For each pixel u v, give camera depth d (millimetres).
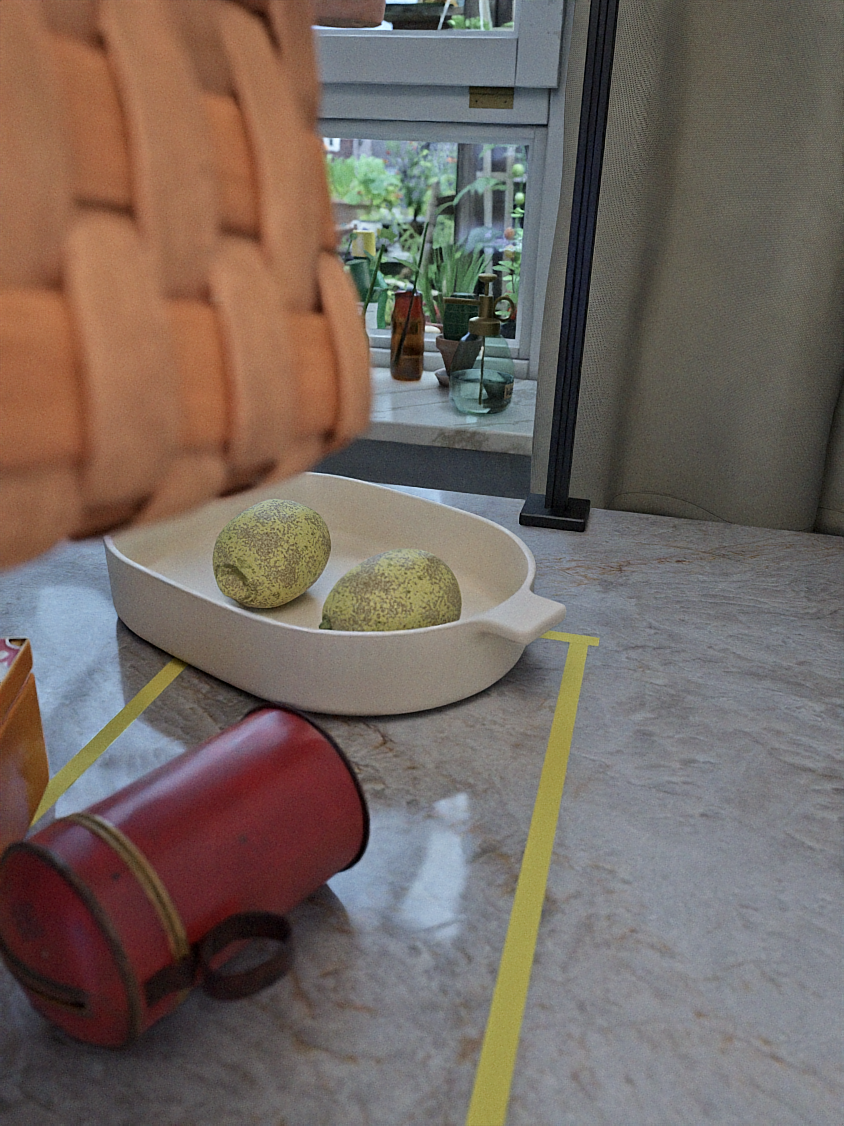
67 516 145
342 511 774
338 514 776
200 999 366
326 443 201
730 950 398
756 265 909
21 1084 330
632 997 374
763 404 928
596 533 839
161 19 157
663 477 1060
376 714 543
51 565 735
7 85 127
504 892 425
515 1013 365
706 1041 356
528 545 807
